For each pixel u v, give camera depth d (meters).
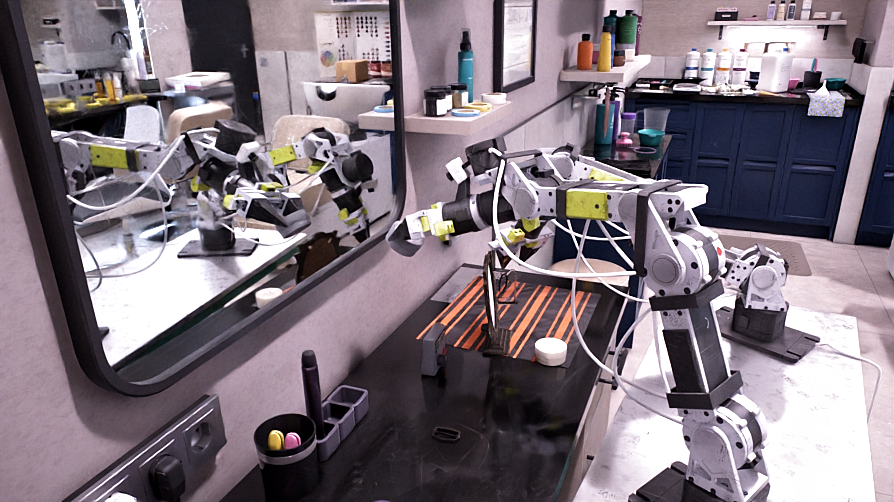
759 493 0.816
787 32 4.306
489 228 1.978
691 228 0.798
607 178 1.287
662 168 3.173
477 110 1.354
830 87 4.182
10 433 0.634
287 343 1.055
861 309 3.208
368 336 1.321
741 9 4.364
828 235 4.109
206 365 0.883
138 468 0.764
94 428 0.726
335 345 1.201
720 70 4.429
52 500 0.688
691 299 0.772
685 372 0.801
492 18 1.757
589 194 0.843
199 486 0.902
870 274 3.610
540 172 0.951
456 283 1.627
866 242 4.038
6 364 0.622
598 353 1.293
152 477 0.782
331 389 1.209
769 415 1.092
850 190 3.947
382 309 1.364
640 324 3.097
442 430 1.067
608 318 1.435
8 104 0.591
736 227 4.343
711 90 4.178
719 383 0.813
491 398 1.152
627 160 2.744
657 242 0.789
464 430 1.066
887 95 3.706
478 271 1.698
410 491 0.935
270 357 1.017
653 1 4.557
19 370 0.635
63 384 0.682
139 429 0.787
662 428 1.063
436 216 1.019
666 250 0.775
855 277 3.575
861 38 4.021
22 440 0.647
